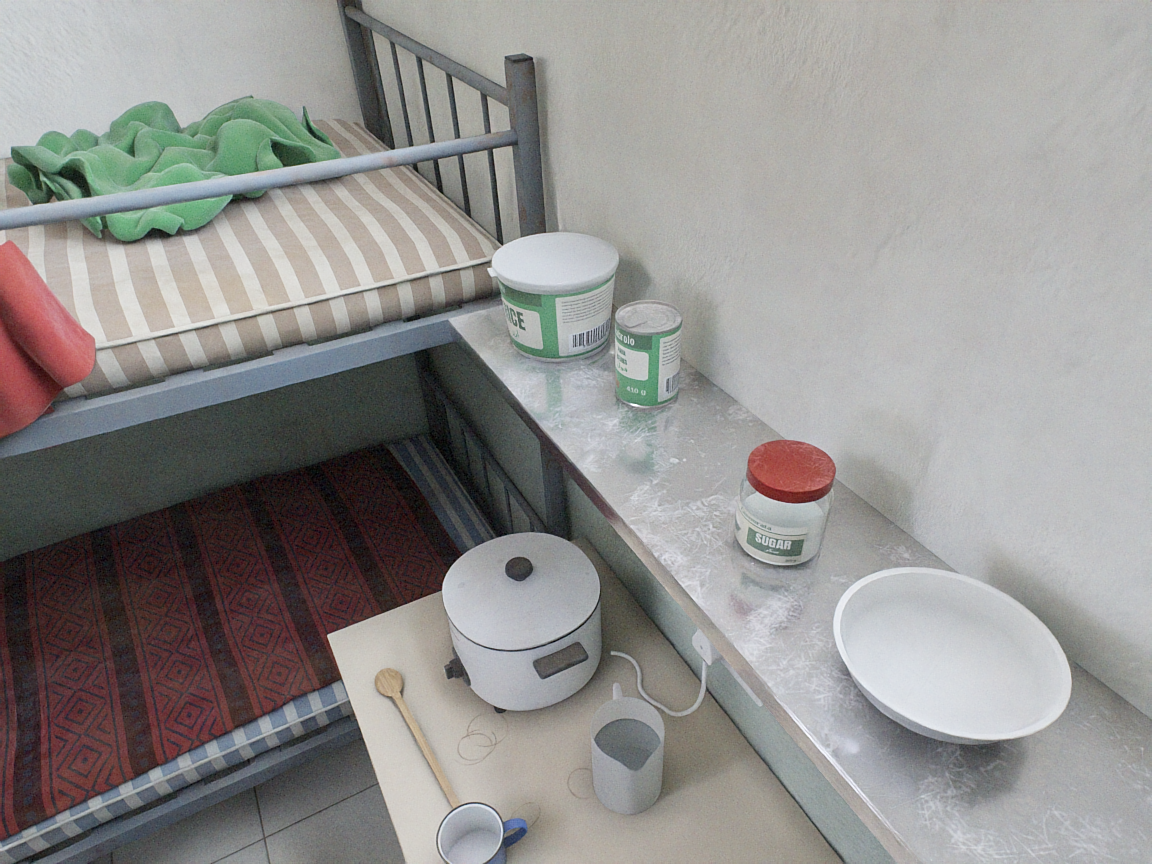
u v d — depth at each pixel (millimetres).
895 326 672
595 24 928
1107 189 490
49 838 1518
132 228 1193
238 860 1836
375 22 1554
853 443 771
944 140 574
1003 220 555
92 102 1631
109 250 1189
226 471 2245
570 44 993
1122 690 605
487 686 1234
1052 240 529
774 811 1141
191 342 1095
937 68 562
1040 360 566
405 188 1397
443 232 1237
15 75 1559
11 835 1483
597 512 1494
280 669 1701
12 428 1010
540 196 1178
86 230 1279
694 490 804
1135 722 590
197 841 1874
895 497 745
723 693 1260
